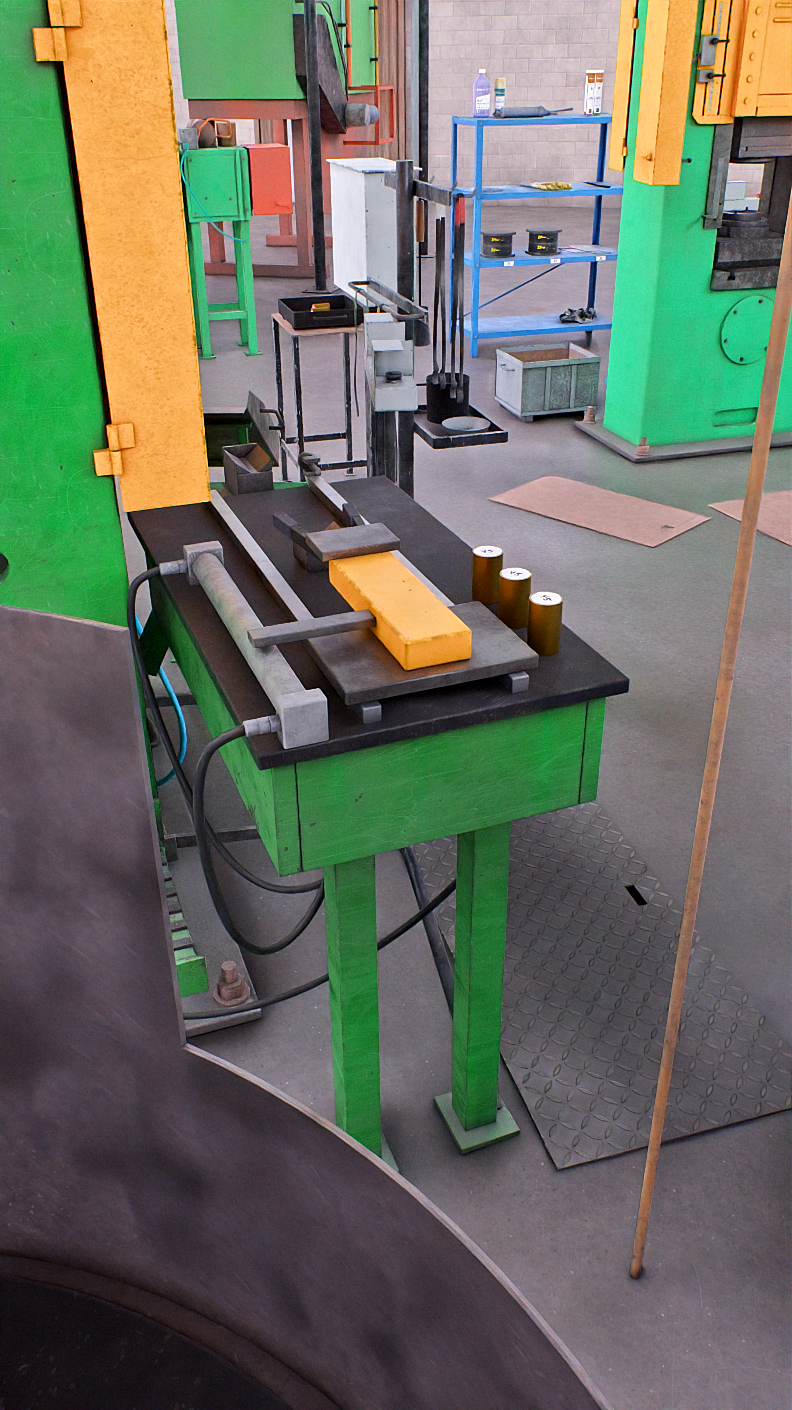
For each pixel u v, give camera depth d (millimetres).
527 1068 2054
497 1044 1850
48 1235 543
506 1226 1784
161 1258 521
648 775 2899
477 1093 1889
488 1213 1804
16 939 445
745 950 2328
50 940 440
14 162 1454
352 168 3575
